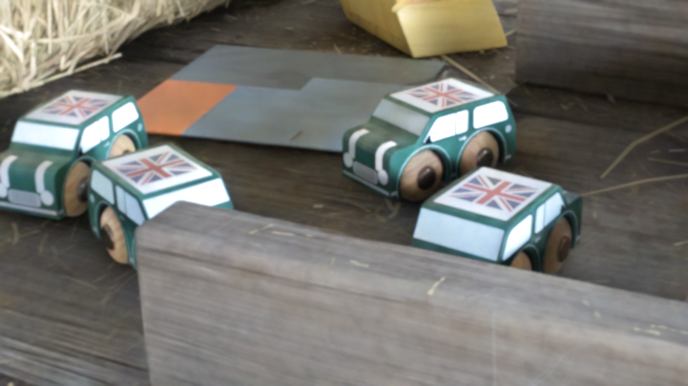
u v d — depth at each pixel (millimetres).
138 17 664
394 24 678
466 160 487
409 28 659
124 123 489
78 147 457
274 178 508
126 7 641
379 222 465
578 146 543
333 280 285
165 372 326
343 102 595
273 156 533
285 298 294
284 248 297
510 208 378
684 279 416
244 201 485
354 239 302
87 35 620
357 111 582
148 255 310
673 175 509
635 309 266
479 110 481
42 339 379
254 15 773
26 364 364
